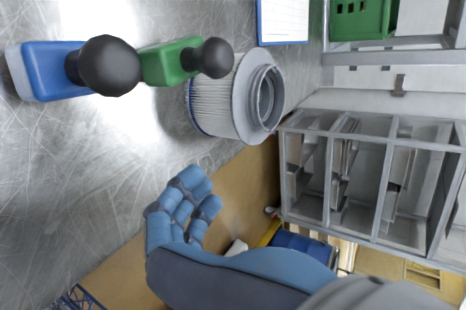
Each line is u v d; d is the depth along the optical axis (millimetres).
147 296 1455
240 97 252
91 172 208
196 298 89
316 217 2600
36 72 129
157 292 106
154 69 205
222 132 286
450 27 825
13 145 161
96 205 216
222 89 255
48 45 132
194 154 311
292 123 2254
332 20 701
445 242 2123
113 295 1257
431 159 2109
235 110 250
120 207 236
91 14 187
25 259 177
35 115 169
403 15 1745
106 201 223
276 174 2765
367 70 2022
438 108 1931
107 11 197
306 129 1990
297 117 2378
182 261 103
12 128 159
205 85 270
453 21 835
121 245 244
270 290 72
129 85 131
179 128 283
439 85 1802
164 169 274
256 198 2447
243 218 2290
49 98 137
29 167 171
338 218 2248
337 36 713
